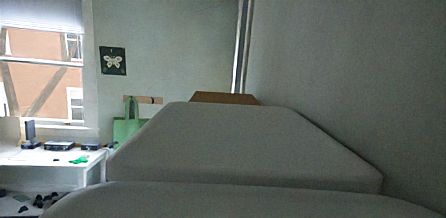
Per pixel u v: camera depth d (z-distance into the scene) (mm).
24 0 3122
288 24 696
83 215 170
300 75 554
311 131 393
